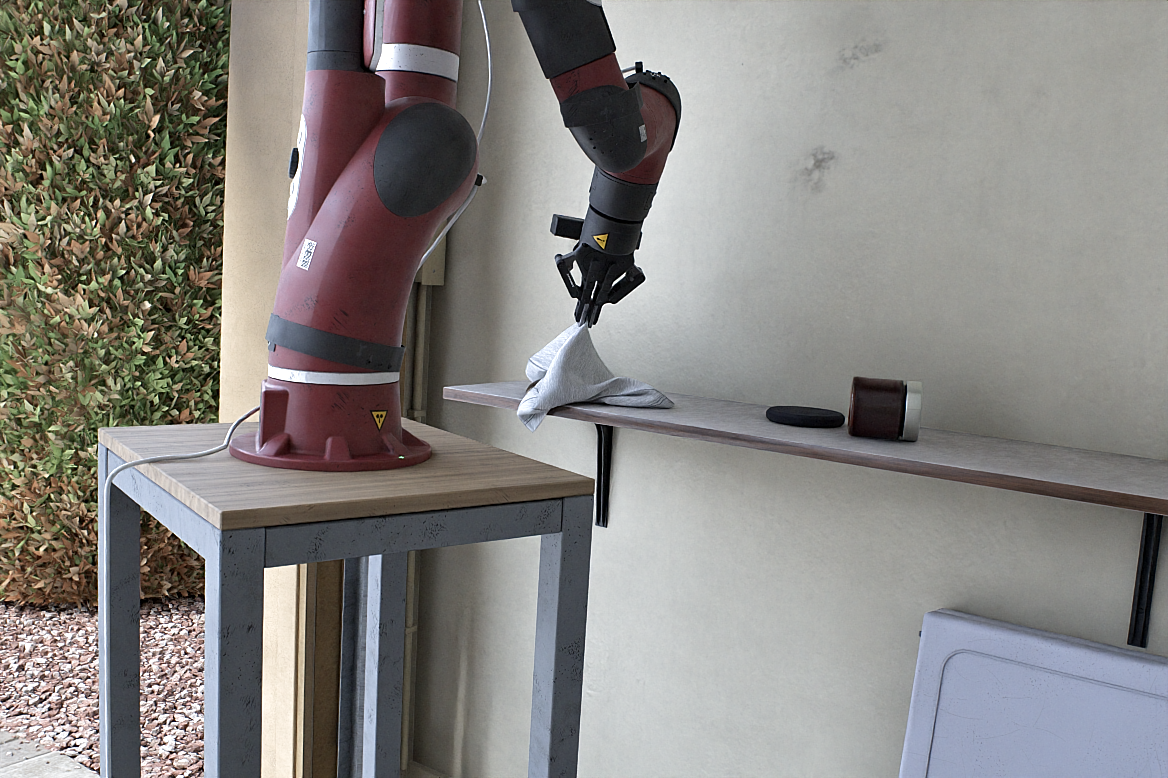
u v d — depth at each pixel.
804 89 1.500
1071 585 1.331
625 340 1.699
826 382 1.508
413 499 0.963
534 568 1.833
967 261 1.384
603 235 1.390
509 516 1.031
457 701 1.957
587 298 1.461
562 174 1.751
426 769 2.004
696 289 1.620
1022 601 1.368
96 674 2.778
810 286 1.513
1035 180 1.329
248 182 1.798
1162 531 1.267
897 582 1.464
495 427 1.865
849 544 1.501
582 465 1.762
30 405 3.004
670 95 1.300
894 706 1.475
